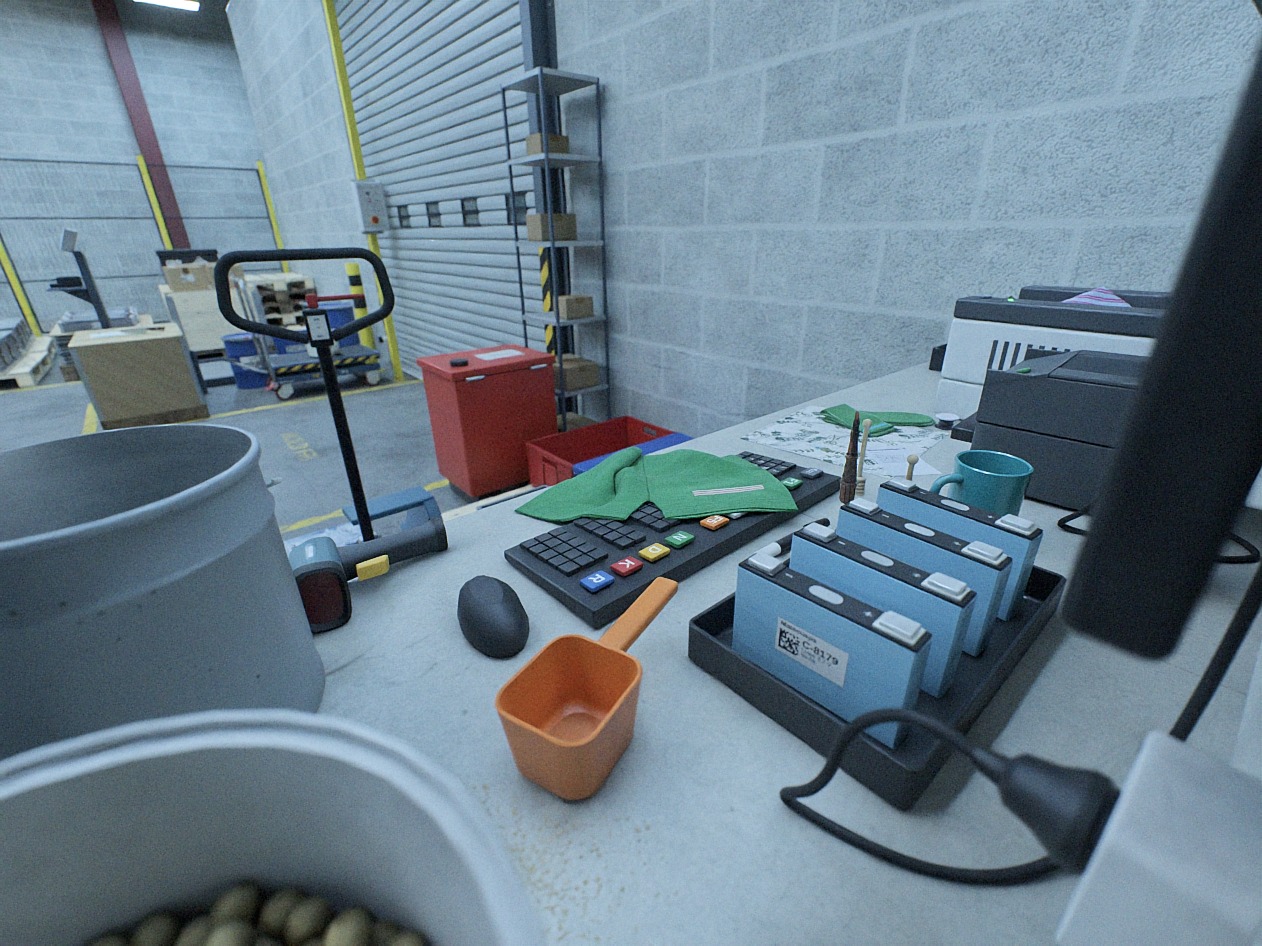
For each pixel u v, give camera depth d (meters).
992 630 0.493
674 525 0.679
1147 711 0.437
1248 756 0.277
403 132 4.007
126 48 9.018
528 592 0.593
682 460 0.864
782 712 0.422
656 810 0.369
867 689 0.404
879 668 0.391
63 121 8.993
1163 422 0.141
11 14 8.361
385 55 3.892
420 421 4.034
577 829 0.358
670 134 2.251
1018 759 0.239
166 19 9.377
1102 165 1.305
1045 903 0.315
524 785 0.387
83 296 4.241
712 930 0.306
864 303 1.828
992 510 0.644
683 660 0.497
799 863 0.337
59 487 0.421
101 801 0.178
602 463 0.891
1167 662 0.486
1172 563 0.147
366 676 0.485
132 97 9.220
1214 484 0.137
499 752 0.412
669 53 2.149
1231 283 0.126
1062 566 0.622
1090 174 1.325
